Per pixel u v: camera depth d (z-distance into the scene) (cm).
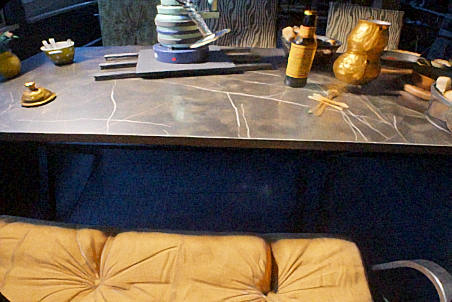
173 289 45.1
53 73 73.9
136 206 114.0
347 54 66.4
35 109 54.2
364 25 58.6
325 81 71.2
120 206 113.6
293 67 61.7
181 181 128.1
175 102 57.6
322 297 44.8
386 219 110.4
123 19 137.9
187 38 69.3
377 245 99.2
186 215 110.8
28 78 71.0
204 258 50.4
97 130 47.3
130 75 69.3
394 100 62.7
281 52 95.2
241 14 137.3
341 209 115.4
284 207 115.9
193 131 47.8
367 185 128.7
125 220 107.4
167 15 64.4
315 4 339.1
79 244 51.9
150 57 78.4
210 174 132.9
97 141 48.2
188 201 117.5
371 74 65.4
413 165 143.0
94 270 50.8
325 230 101.0
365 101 61.1
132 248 50.7
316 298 44.8
